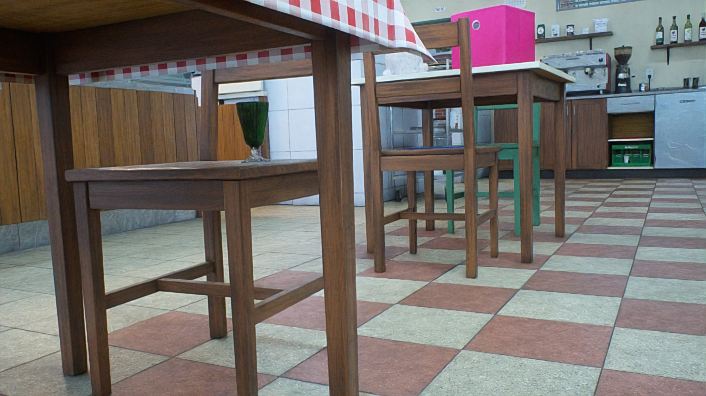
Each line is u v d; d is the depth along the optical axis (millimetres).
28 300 1985
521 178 2259
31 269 2521
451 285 1981
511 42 2522
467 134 2017
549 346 1375
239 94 4885
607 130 6450
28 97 3034
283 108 4773
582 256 2381
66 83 1261
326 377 1239
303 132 4707
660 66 6664
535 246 2631
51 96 1231
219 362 1348
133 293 1249
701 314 1572
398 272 2208
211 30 1047
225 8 710
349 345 981
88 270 1145
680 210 3655
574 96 7092
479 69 2252
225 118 4923
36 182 3078
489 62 2541
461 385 1175
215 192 1012
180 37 1079
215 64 1160
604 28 6764
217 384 1224
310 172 1229
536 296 1808
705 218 3285
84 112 3326
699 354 1292
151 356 1404
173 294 1995
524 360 1294
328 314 983
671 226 3048
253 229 3496
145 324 1663
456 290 1913
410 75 2391
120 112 3542
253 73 1430
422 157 2106
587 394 1113
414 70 2494
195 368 1318
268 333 1544
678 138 6105
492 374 1224
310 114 4660
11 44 1171
